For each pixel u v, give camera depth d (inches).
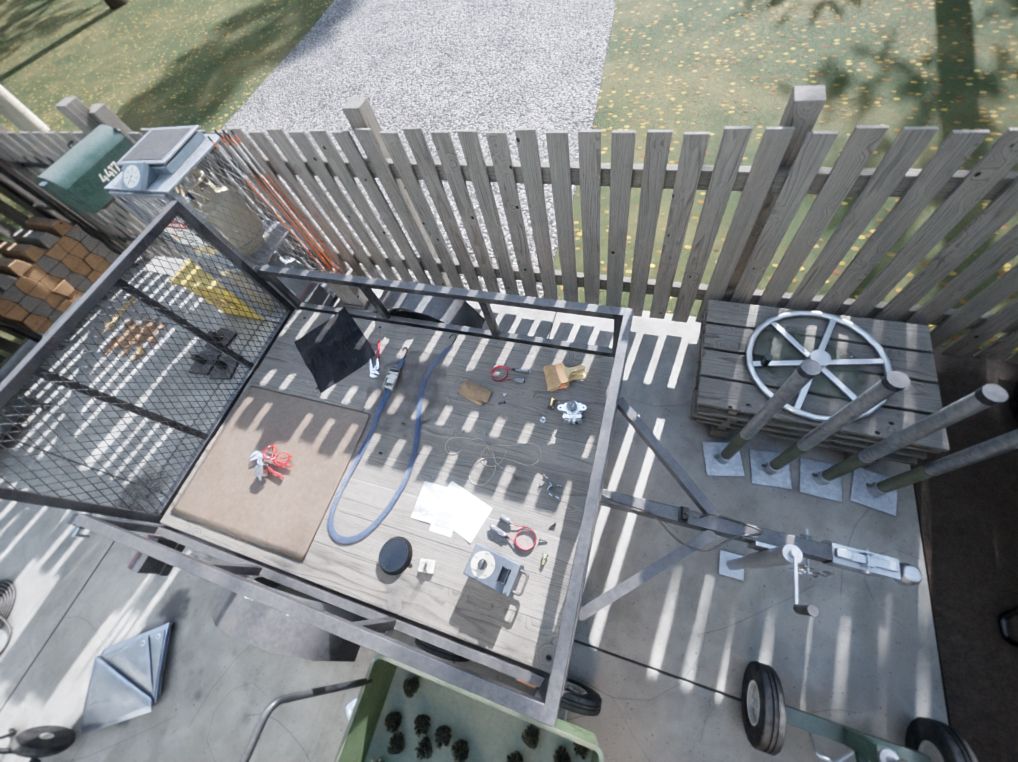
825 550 52.64
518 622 53.58
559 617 53.01
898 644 60.75
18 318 116.75
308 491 67.65
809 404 66.88
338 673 71.54
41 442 110.09
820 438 57.83
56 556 92.45
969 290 64.74
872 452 58.09
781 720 51.65
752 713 57.34
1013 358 74.39
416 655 43.31
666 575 70.14
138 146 77.02
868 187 55.32
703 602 67.38
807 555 53.22
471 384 71.45
